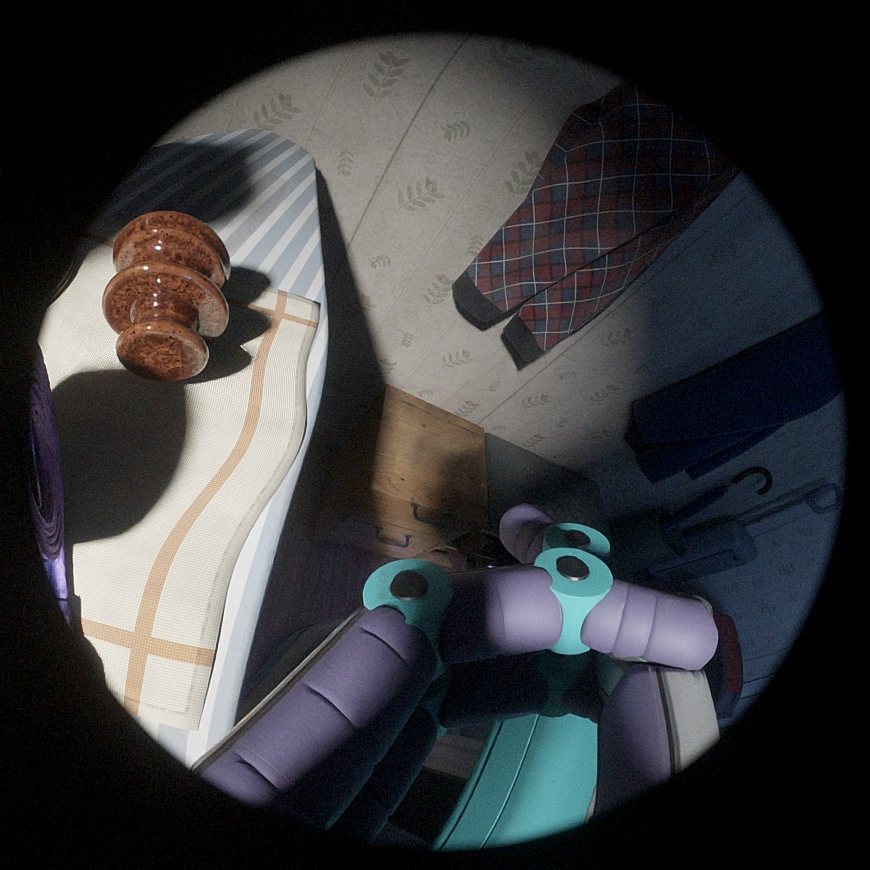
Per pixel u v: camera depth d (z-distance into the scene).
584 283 0.589
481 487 0.928
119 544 0.159
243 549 0.193
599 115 0.441
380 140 0.514
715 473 1.241
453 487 0.874
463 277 0.632
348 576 1.068
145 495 0.176
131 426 0.188
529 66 0.417
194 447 0.204
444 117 0.485
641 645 0.051
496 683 0.061
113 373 0.195
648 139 0.423
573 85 0.432
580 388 0.935
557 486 1.113
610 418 1.025
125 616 0.146
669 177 0.448
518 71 0.425
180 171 0.312
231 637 0.169
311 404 0.267
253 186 0.364
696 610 0.050
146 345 0.170
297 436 0.245
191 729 0.137
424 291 0.732
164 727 0.131
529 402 0.987
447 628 0.053
